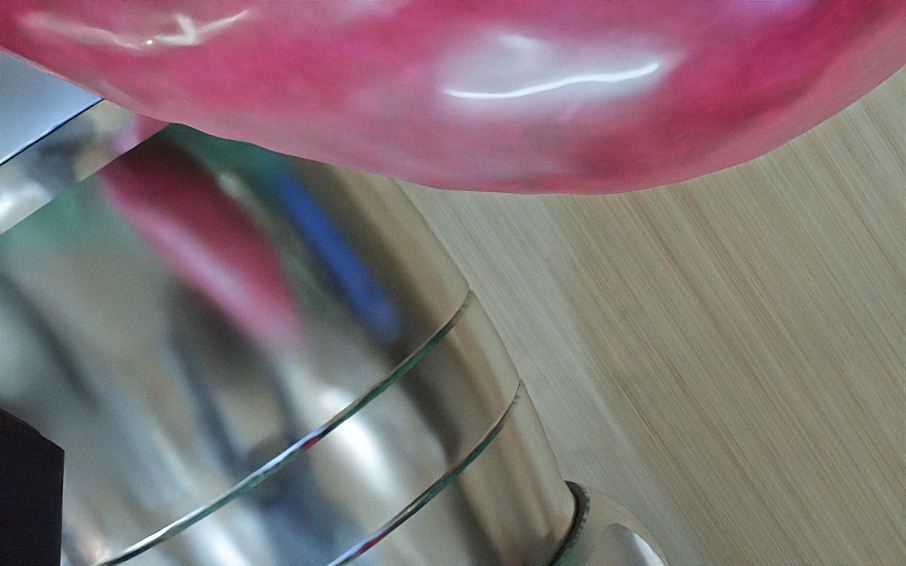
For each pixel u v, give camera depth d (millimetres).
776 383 482
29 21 116
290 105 111
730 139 112
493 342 211
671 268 482
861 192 459
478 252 499
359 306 193
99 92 121
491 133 108
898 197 456
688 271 481
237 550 187
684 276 482
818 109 116
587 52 100
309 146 117
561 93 103
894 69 120
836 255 466
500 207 493
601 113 105
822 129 458
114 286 185
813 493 488
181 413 185
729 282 478
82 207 186
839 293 469
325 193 197
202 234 187
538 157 110
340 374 189
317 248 193
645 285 486
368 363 191
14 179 185
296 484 186
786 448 487
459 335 203
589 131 106
